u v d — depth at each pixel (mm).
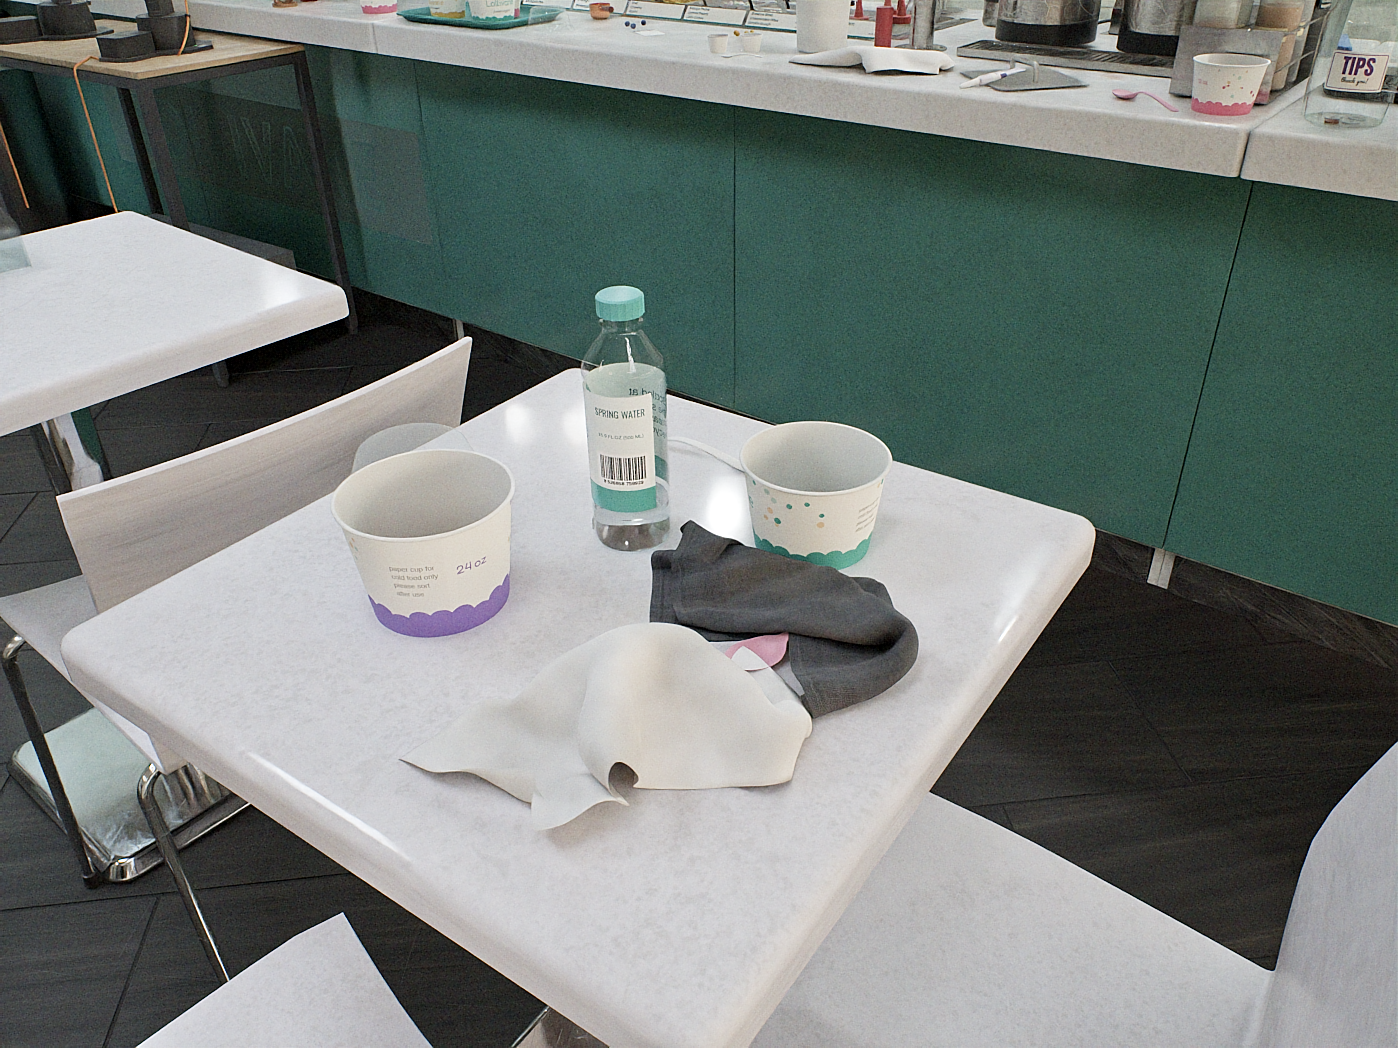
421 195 2958
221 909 1518
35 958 1455
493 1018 1372
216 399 2908
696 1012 531
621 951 561
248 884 1555
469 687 737
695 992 540
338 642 780
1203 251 1788
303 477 1087
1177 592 2103
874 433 2362
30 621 1310
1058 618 2051
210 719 713
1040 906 957
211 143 3492
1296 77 1860
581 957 558
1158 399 1942
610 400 796
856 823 631
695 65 2107
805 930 579
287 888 1546
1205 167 1630
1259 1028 873
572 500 943
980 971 906
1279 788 1682
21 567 2244
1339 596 1894
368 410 1106
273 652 771
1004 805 1662
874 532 893
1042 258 1961
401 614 772
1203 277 1806
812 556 835
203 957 1453
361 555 751
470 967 1434
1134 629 2020
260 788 678
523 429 1057
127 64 2637
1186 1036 869
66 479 1468
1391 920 668
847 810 640
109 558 984
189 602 824
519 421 1072
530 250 2785
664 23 2533
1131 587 2132
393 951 1457
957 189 2004
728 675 671
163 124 3622
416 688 737
